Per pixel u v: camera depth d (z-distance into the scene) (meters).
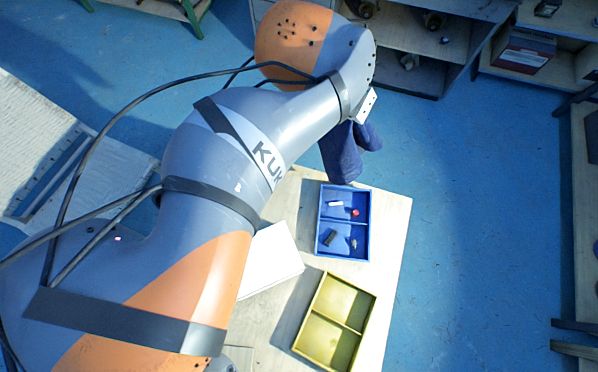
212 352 0.241
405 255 1.768
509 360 1.558
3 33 2.510
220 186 0.276
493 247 1.777
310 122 0.343
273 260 0.850
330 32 0.368
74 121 1.675
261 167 0.309
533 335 1.599
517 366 1.547
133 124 2.146
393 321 1.636
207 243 0.253
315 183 1.057
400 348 1.587
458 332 1.611
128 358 0.208
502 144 2.037
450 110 2.147
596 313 1.483
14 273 0.239
